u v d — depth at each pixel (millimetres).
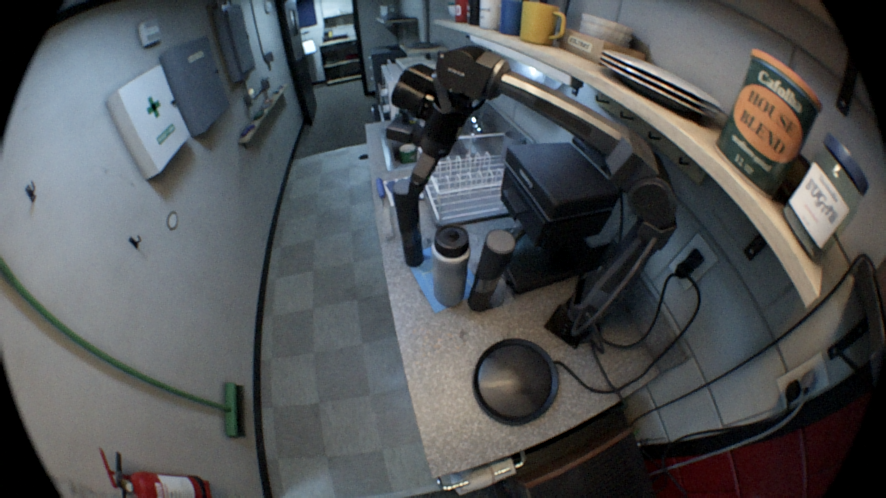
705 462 295
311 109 3271
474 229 766
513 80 258
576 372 507
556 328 561
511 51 482
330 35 3790
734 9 120
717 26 174
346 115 3413
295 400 1210
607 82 283
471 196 850
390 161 983
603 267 408
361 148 2772
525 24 424
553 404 468
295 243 1915
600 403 458
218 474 600
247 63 1341
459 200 837
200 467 529
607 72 333
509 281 622
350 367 1357
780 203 141
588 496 367
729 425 263
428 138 369
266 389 1226
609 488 369
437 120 335
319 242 1921
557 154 495
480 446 423
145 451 320
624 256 343
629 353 522
